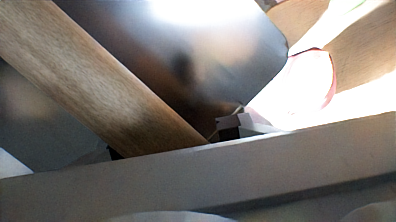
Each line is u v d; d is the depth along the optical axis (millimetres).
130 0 199
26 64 129
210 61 218
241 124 161
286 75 437
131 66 211
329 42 490
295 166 103
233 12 211
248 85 227
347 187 92
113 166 121
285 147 114
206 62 218
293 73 439
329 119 475
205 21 210
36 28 125
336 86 480
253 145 118
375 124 116
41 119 210
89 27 200
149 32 207
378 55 478
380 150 102
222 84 224
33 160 217
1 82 200
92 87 134
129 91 141
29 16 124
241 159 112
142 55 210
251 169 105
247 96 229
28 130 211
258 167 106
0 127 207
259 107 490
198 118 228
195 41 213
